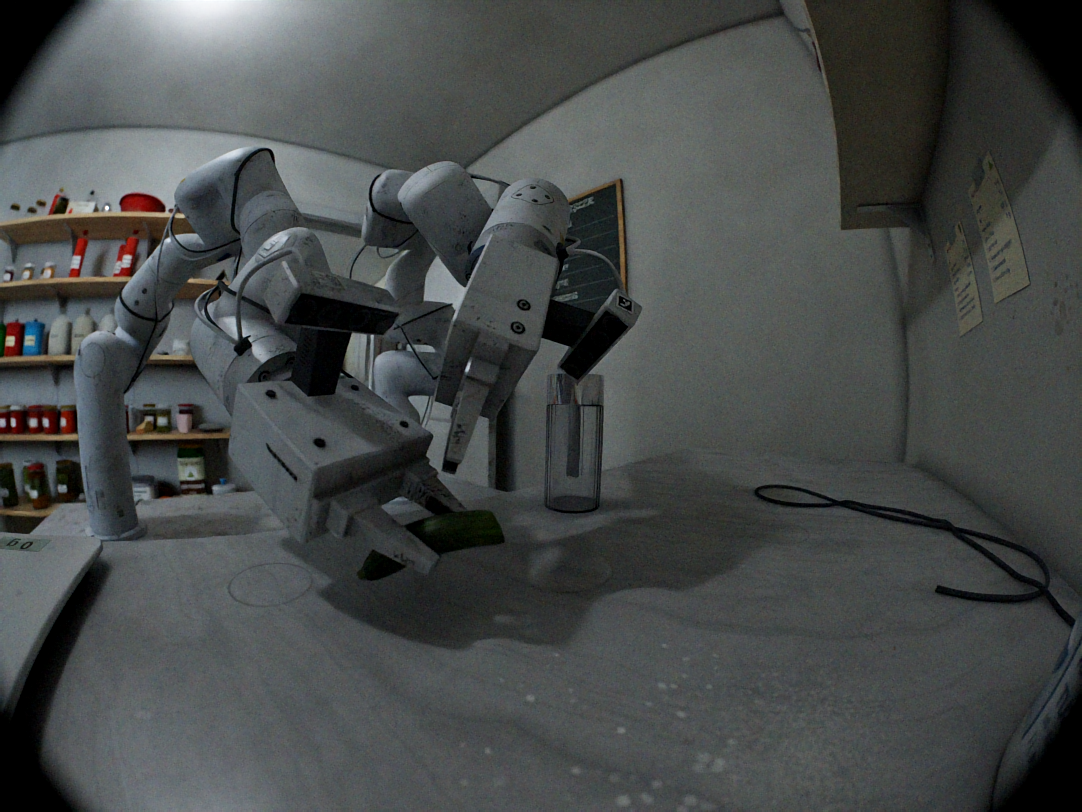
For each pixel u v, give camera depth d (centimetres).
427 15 76.2
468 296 18.4
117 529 23.9
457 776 6.7
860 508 27.3
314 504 13.6
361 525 14.5
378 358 66.4
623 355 121.0
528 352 18.8
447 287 179.2
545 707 10.2
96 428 22.2
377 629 14.2
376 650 12.6
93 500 21.0
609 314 23.5
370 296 19.2
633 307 24.0
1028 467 9.2
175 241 30.3
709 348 98.4
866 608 12.2
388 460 18.6
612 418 124.7
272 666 9.6
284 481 13.9
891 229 51.1
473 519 17.2
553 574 21.8
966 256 19.2
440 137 164.5
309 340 17.4
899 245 48.1
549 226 26.5
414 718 9.0
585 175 130.0
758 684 9.7
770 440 85.1
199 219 29.9
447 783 6.3
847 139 26.1
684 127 95.6
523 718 9.6
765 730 7.2
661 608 17.1
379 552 16.2
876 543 19.4
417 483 19.8
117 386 25.8
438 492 20.1
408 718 9.0
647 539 27.5
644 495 41.4
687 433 104.2
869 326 63.1
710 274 96.6
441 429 182.8
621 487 45.6
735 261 90.3
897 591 12.3
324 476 13.8
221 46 50.7
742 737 7.3
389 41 86.8
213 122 94.6
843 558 18.7
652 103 103.0
